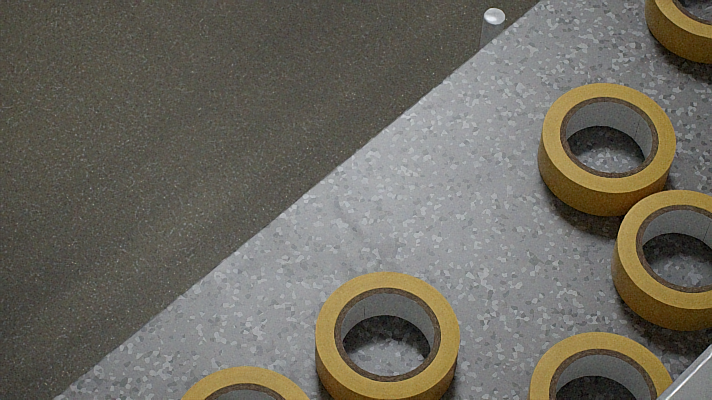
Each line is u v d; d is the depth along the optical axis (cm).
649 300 70.9
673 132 75.1
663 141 74.9
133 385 69.9
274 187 183.8
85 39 194.1
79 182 183.5
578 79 79.0
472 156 76.5
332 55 193.8
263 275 72.9
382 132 77.1
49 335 173.3
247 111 189.2
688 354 71.4
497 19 92.9
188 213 181.7
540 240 74.2
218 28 195.4
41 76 191.0
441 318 69.8
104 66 192.0
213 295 72.3
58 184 183.3
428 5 198.1
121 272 177.6
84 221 180.8
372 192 75.3
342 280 72.8
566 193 74.6
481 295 72.6
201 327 71.4
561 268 73.5
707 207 73.1
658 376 68.6
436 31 196.1
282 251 73.5
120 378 70.0
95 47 193.5
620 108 76.1
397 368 70.6
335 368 68.4
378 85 191.6
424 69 193.1
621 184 73.6
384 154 76.4
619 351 69.2
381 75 192.4
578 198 74.3
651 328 72.0
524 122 77.6
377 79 192.1
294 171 185.0
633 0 81.7
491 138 77.1
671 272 73.5
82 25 195.1
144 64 192.4
